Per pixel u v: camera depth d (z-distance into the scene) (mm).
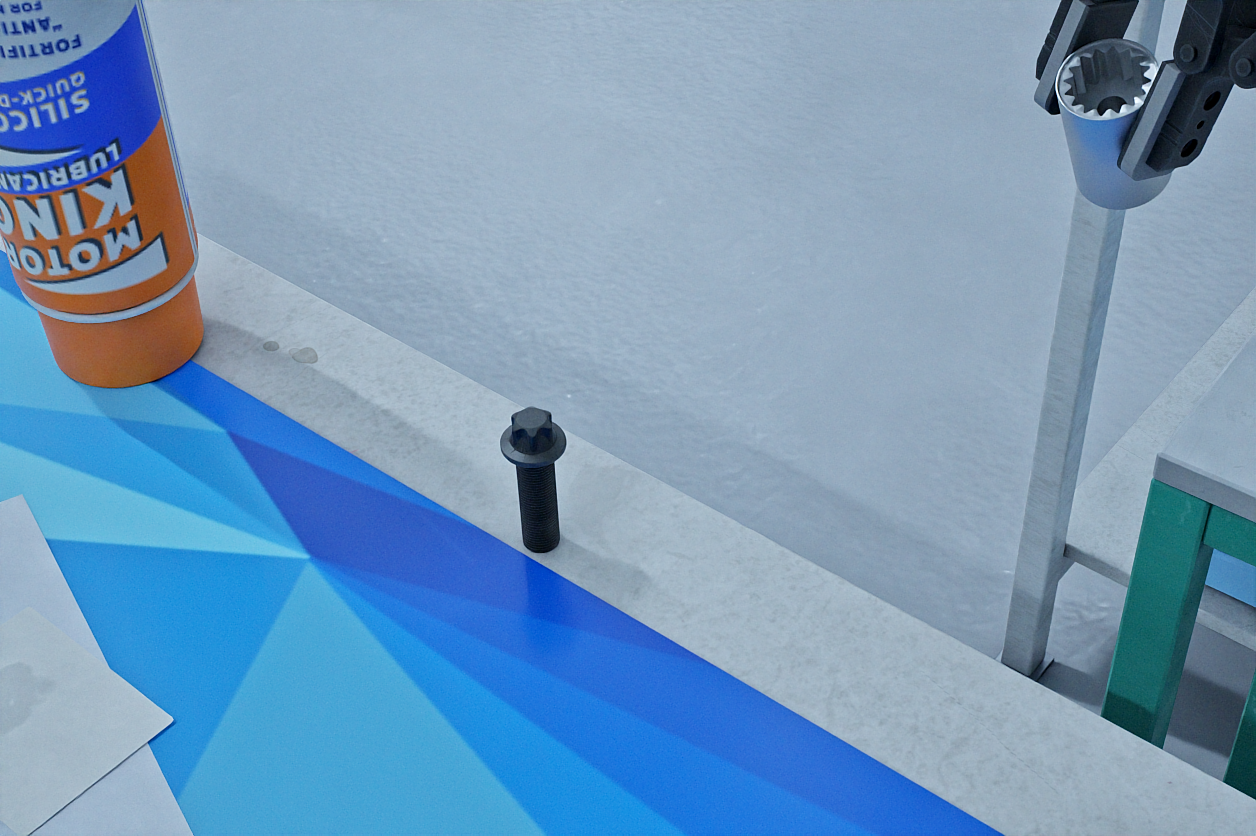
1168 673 888
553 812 709
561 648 767
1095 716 739
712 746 730
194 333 901
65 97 778
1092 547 1640
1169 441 818
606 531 818
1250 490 795
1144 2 1263
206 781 723
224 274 955
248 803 716
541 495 786
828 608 783
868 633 772
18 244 835
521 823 706
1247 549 814
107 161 804
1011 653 1719
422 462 852
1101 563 1628
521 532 819
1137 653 890
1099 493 1687
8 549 814
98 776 725
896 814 705
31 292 853
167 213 843
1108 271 1427
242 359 907
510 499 833
